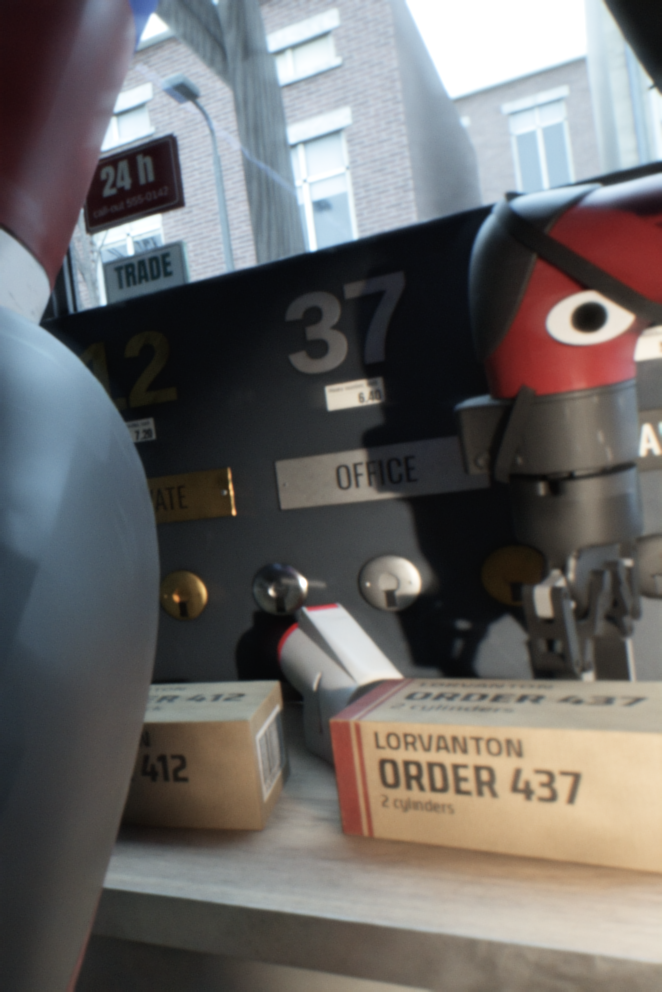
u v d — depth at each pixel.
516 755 0.492
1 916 0.101
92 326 0.984
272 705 0.650
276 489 0.886
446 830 0.518
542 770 0.485
